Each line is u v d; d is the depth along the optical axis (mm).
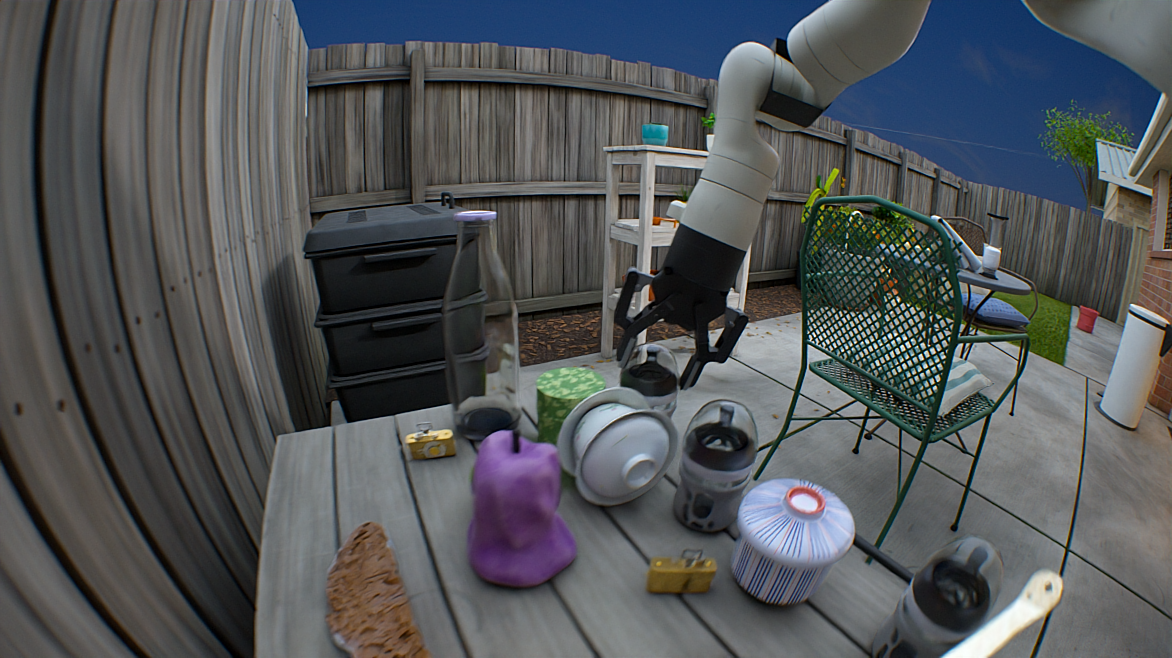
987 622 619
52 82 114
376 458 485
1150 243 1867
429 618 292
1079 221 3791
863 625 264
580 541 384
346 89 1775
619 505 431
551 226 2546
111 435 222
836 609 286
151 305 332
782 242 3525
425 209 1140
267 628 248
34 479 113
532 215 2470
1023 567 722
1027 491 1003
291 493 407
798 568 264
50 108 122
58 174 151
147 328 319
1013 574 717
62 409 159
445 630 283
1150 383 997
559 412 479
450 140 2118
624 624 297
